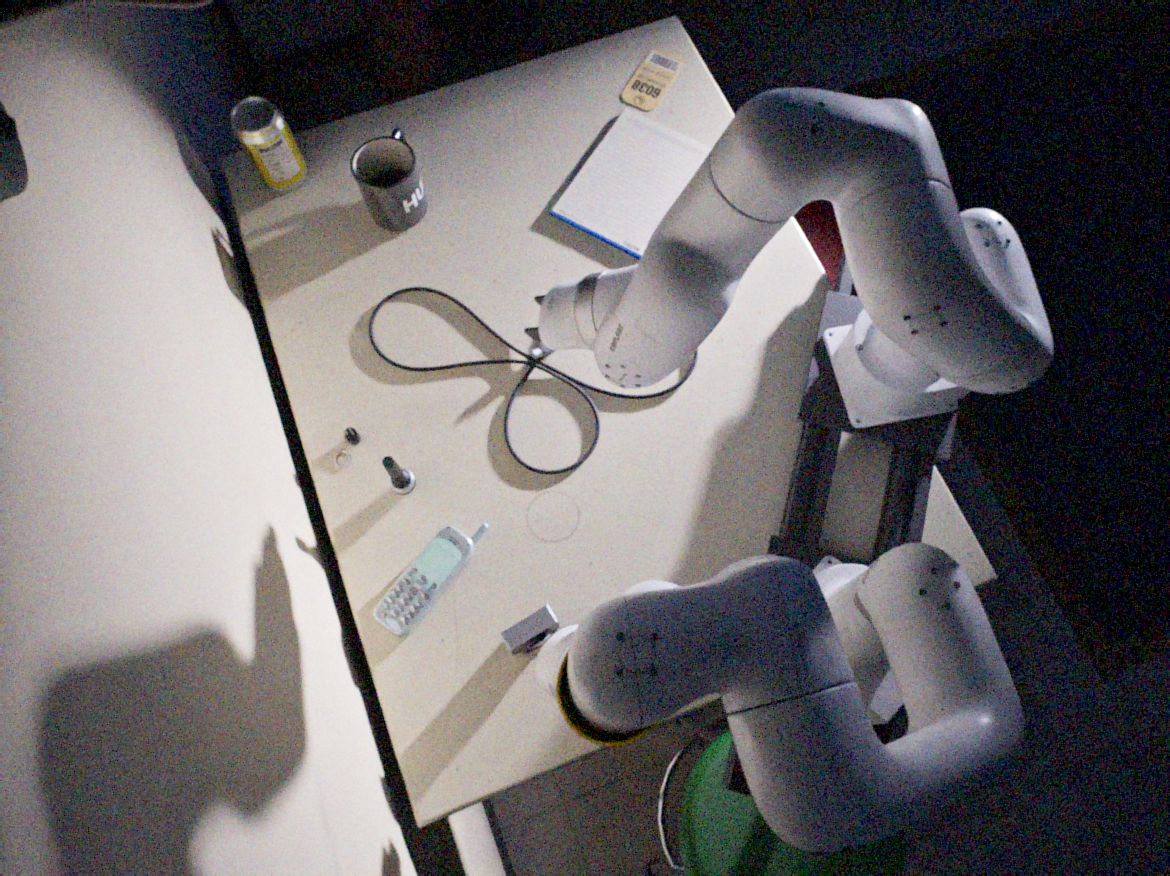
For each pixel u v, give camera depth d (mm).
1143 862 1503
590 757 1570
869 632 680
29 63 620
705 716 1595
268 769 578
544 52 2159
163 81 1065
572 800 1544
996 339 604
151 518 542
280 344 1046
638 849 1515
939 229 544
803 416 961
